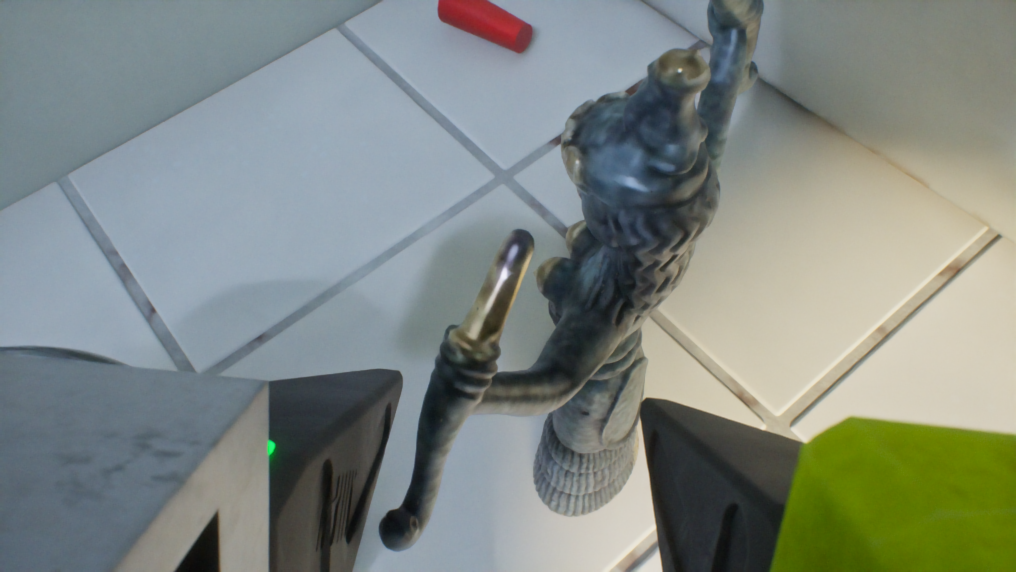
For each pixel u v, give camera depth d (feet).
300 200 0.765
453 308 0.685
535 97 0.817
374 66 0.861
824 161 0.744
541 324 0.670
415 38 0.881
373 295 0.698
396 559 0.573
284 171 0.787
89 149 0.806
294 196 0.768
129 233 0.757
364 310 0.691
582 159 0.269
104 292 0.722
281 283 0.713
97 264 0.740
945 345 0.633
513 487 0.595
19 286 0.732
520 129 0.794
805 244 0.695
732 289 0.675
